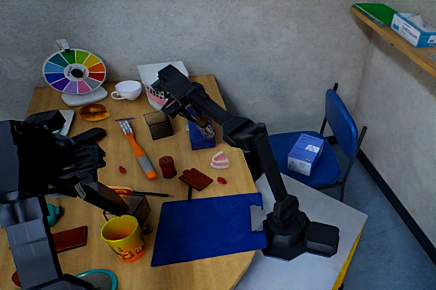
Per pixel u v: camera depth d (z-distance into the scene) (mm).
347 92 2235
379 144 2166
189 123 1240
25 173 461
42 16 1176
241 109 1886
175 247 903
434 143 1684
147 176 1056
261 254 1021
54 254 468
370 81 2116
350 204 2095
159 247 894
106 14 1266
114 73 1421
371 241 1906
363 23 1912
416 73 1705
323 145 1765
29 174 468
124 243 786
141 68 1317
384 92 1998
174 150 1189
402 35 1473
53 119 554
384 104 2023
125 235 862
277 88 1915
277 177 943
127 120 1263
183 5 1379
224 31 1538
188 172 1092
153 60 1465
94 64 1257
